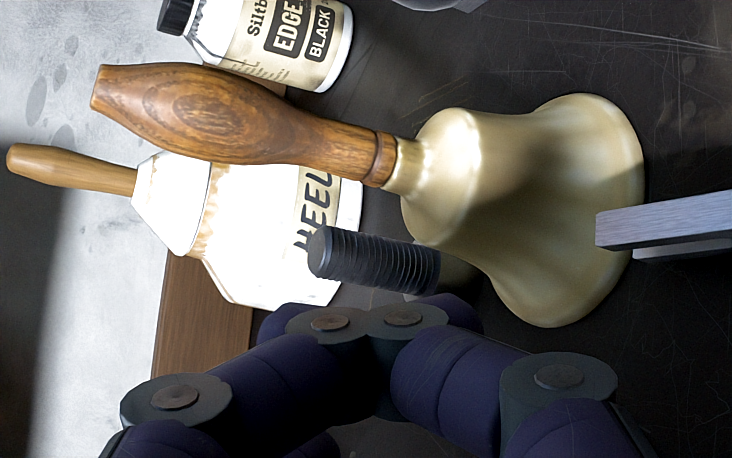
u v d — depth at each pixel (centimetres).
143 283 52.0
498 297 27.4
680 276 19.5
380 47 42.2
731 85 18.7
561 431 10.5
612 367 21.2
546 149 21.8
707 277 18.5
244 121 19.0
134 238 52.1
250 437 12.4
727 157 18.6
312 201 38.4
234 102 18.9
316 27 45.2
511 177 21.2
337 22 45.9
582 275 22.0
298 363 13.7
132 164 52.7
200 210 38.3
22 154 36.3
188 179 38.4
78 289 49.7
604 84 24.0
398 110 38.4
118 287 51.1
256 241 38.2
